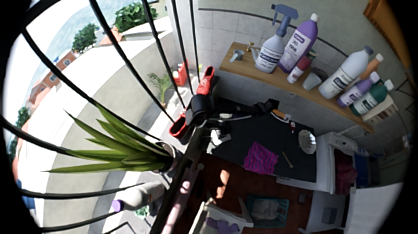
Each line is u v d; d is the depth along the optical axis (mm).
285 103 754
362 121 237
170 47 2084
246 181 1272
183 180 527
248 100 921
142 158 206
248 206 1062
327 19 215
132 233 249
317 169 663
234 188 1226
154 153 290
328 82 272
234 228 644
